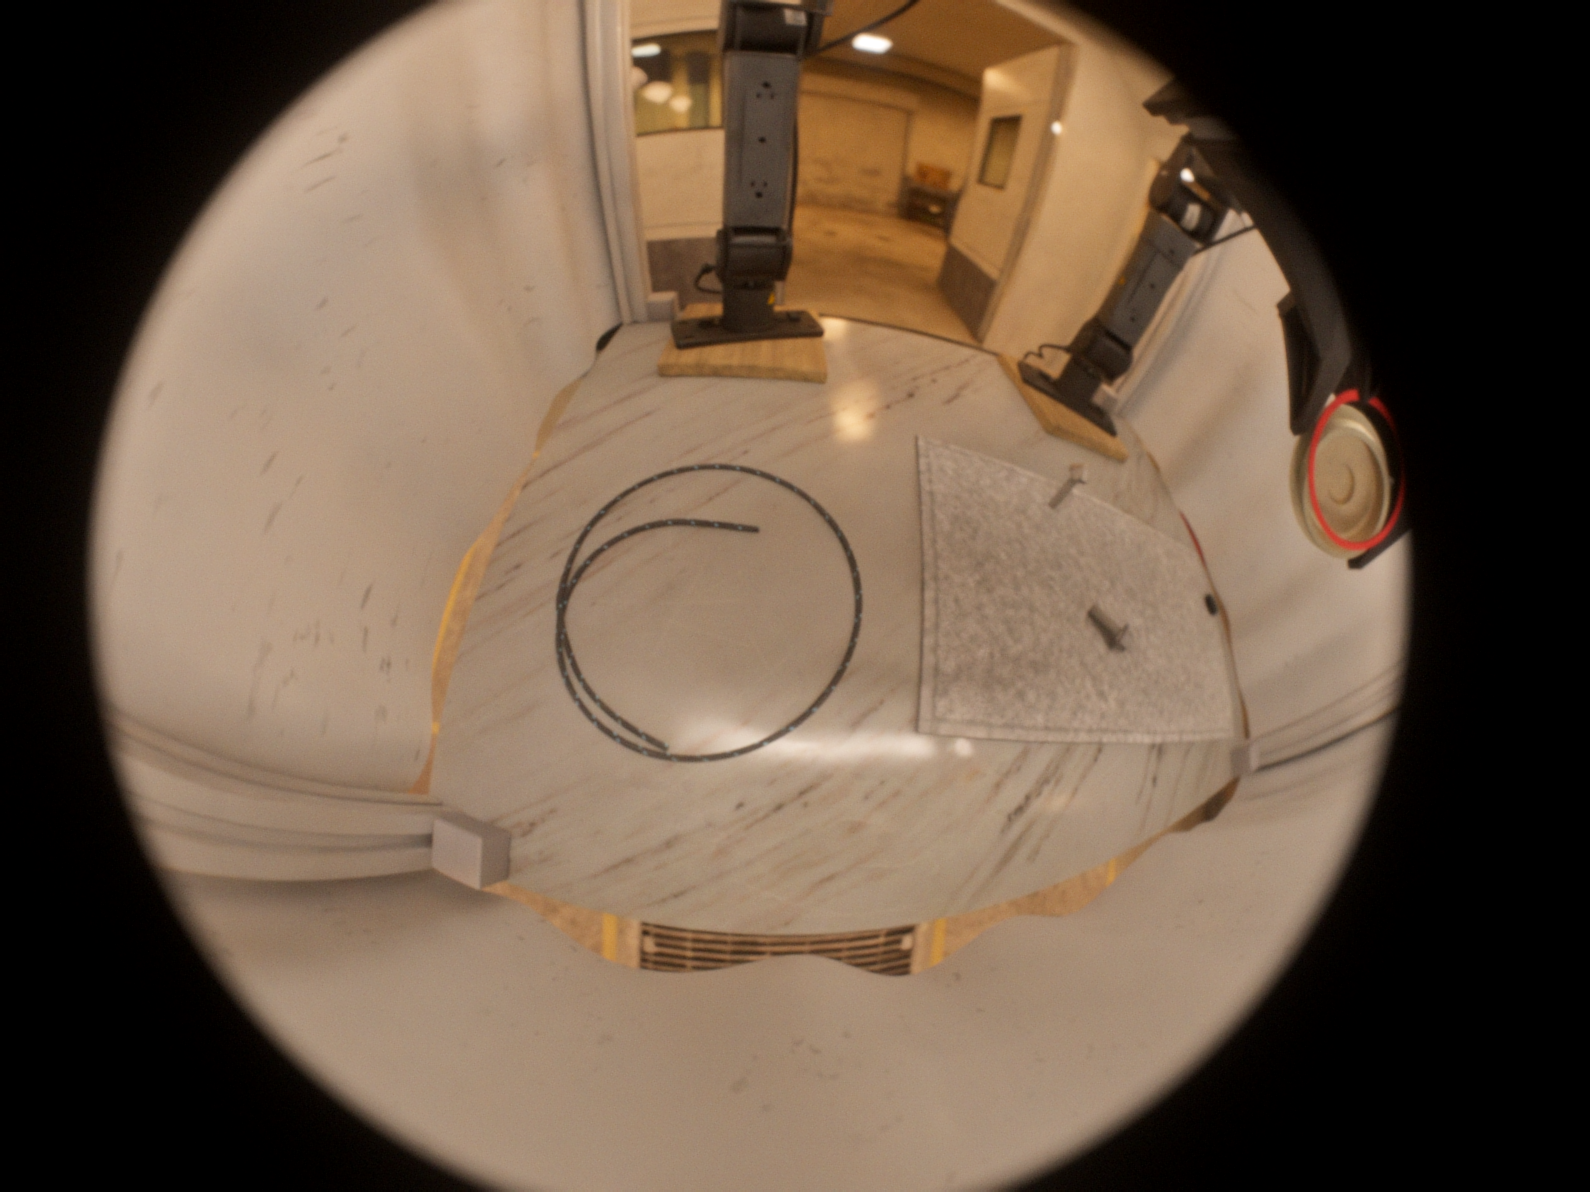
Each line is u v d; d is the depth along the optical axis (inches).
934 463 12.95
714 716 8.85
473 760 7.85
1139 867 5.37
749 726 8.76
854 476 12.61
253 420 2.38
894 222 207.23
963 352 18.46
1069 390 15.02
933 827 7.49
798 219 168.52
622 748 8.38
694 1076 2.20
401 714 6.97
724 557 10.94
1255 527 7.67
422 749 7.50
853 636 9.70
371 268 3.64
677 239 66.14
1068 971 2.80
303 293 2.29
